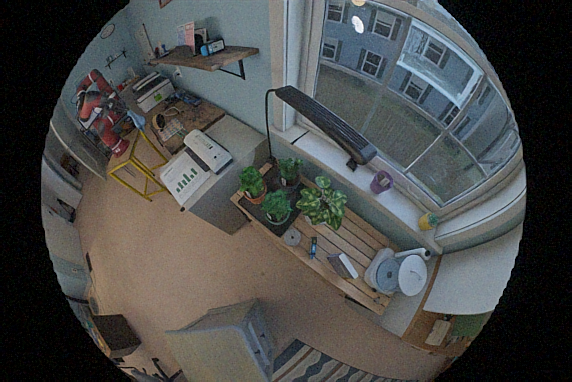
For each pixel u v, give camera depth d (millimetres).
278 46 381
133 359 497
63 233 687
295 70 490
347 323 968
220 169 730
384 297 569
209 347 441
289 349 875
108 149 1676
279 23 306
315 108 316
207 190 711
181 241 1268
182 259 1194
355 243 698
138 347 648
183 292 1059
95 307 666
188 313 975
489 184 232
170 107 1030
